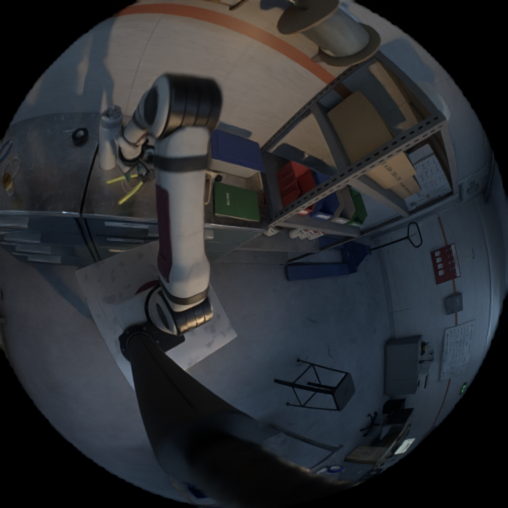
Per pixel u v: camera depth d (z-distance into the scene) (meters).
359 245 2.665
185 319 0.304
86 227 0.670
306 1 0.232
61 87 0.395
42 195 0.454
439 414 1.394
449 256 2.368
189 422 0.058
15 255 0.706
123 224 0.666
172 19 0.337
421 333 2.673
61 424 0.546
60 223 0.553
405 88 0.562
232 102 0.779
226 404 0.078
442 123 0.326
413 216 2.782
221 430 0.062
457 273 2.202
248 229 0.890
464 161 1.062
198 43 0.473
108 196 0.601
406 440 1.506
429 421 1.548
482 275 1.676
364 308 2.891
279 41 0.491
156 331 0.388
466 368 1.403
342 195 1.328
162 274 0.265
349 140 0.683
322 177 1.173
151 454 0.902
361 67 0.562
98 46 0.315
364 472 1.035
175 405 0.071
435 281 2.604
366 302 2.970
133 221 0.664
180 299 0.267
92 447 0.612
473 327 1.634
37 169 0.447
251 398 1.550
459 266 2.177
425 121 0.374
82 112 0.590
